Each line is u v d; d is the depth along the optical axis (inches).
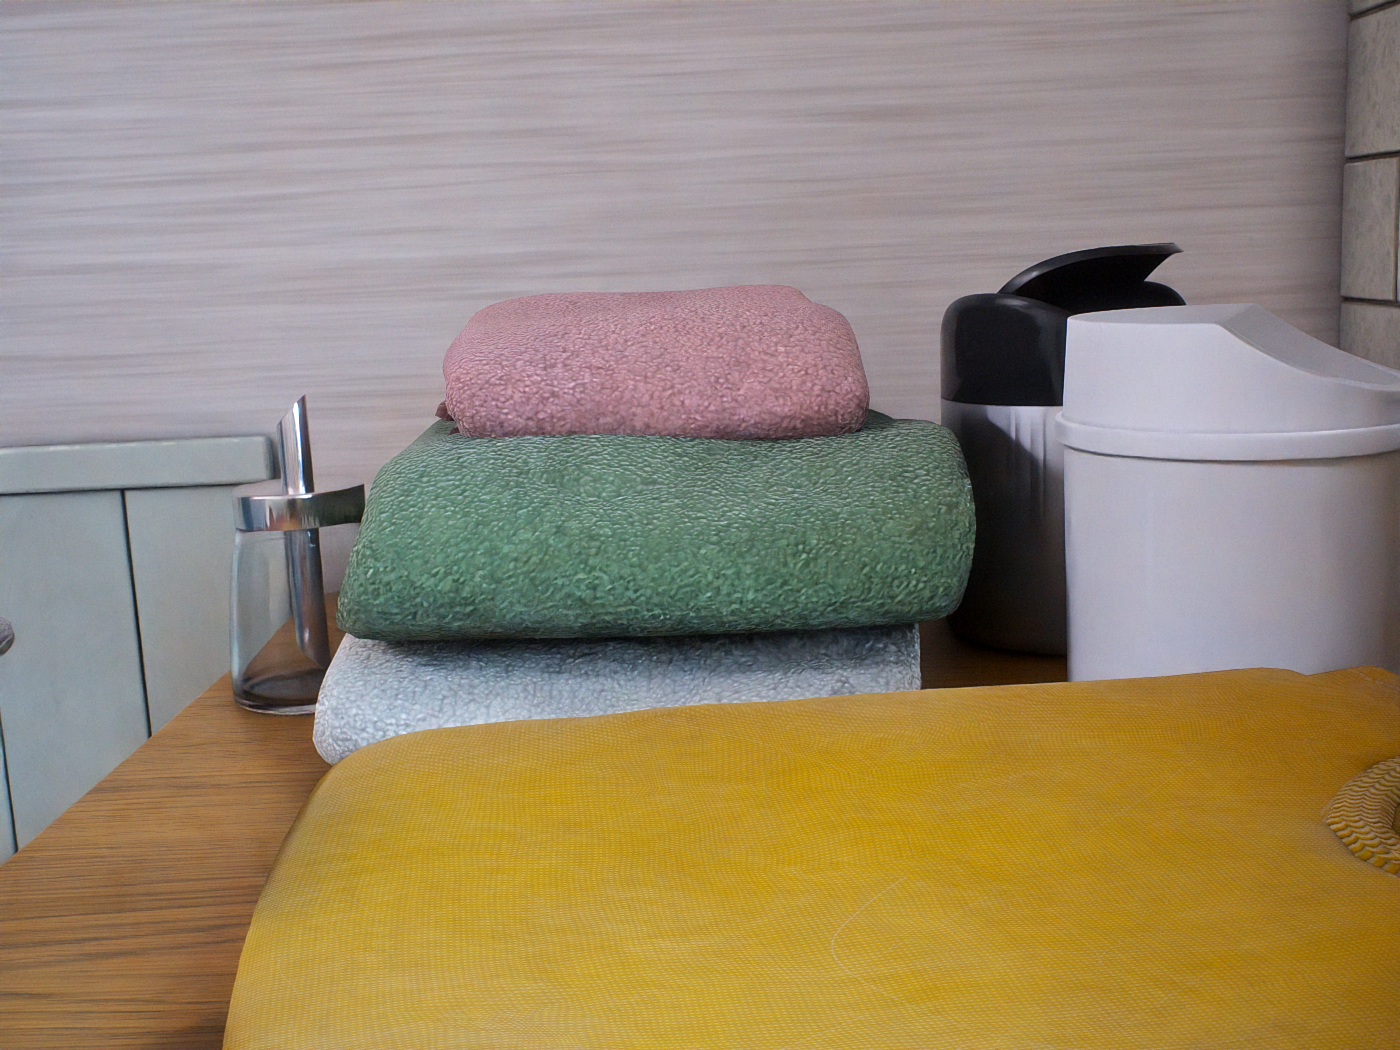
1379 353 33.69
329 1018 11.31
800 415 22.65
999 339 28.02
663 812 15.29
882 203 35.68
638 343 23.34
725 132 35.43
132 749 37.94
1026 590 28.56
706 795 15.68
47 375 36.57
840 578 20.87
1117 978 11.68
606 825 15.00
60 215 35.91
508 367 22.76
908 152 35.47
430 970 12.13
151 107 35.45
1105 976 11.73
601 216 35.79
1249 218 35.66
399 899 13.45
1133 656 21.22
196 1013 16.65
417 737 17.33
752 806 15.38
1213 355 19.85
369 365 36.45
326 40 35.16
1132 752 16.53
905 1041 10.75
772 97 35.28
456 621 21.16
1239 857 13.99
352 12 35.04
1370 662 20.53
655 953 12.34
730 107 35.33
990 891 13.43
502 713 22.09
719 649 22.57
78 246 36.03
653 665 22.46
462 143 35.53
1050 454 27.92
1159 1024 10.88
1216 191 35.56
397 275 36.07
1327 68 35.05
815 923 12.88
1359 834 14.39
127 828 22.25
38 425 36.78
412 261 36.01
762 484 21.90
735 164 35.55
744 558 20.87
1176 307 23.72
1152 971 11.80
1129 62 35.07
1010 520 28.49
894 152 35.47
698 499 21.60
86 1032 16.34
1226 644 20.42
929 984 11.70
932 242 35.82
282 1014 11.49
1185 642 20.66
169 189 35.78
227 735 26.43
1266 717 17.47
